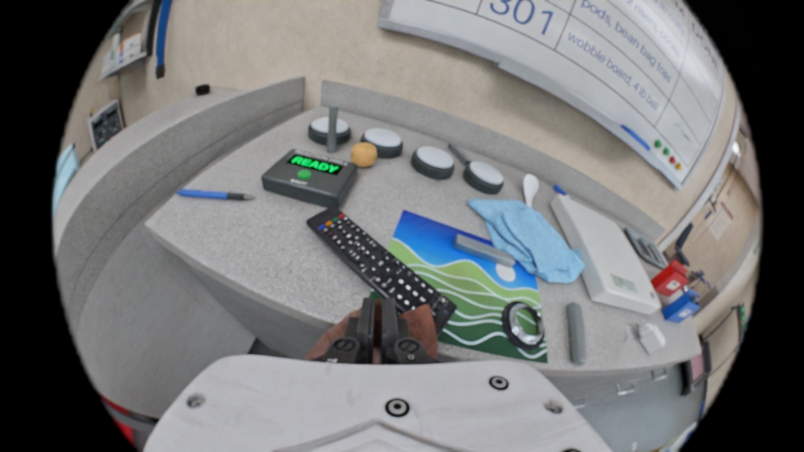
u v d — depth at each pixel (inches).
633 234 23.07
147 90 23.93
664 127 15.41
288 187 11.40
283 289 8.29
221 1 14.91
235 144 16.51
